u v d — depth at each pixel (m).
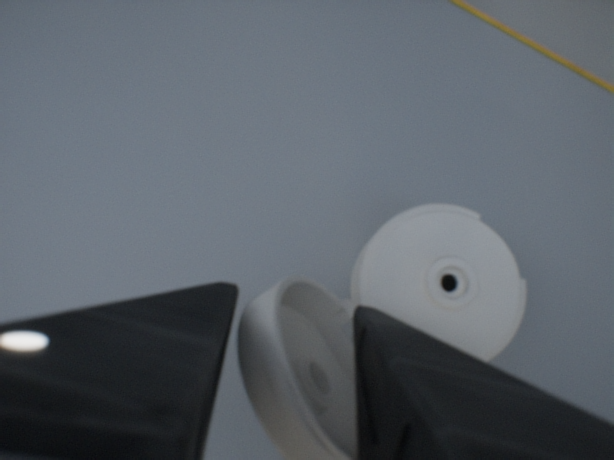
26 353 0.050
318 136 0.141
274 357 0.080
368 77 0.144
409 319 0.113
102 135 0.139
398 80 0.144
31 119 0.140
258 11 0.147
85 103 0.141
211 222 0.136
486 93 0.145
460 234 0.117
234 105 0.142
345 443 0.096
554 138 0.143
